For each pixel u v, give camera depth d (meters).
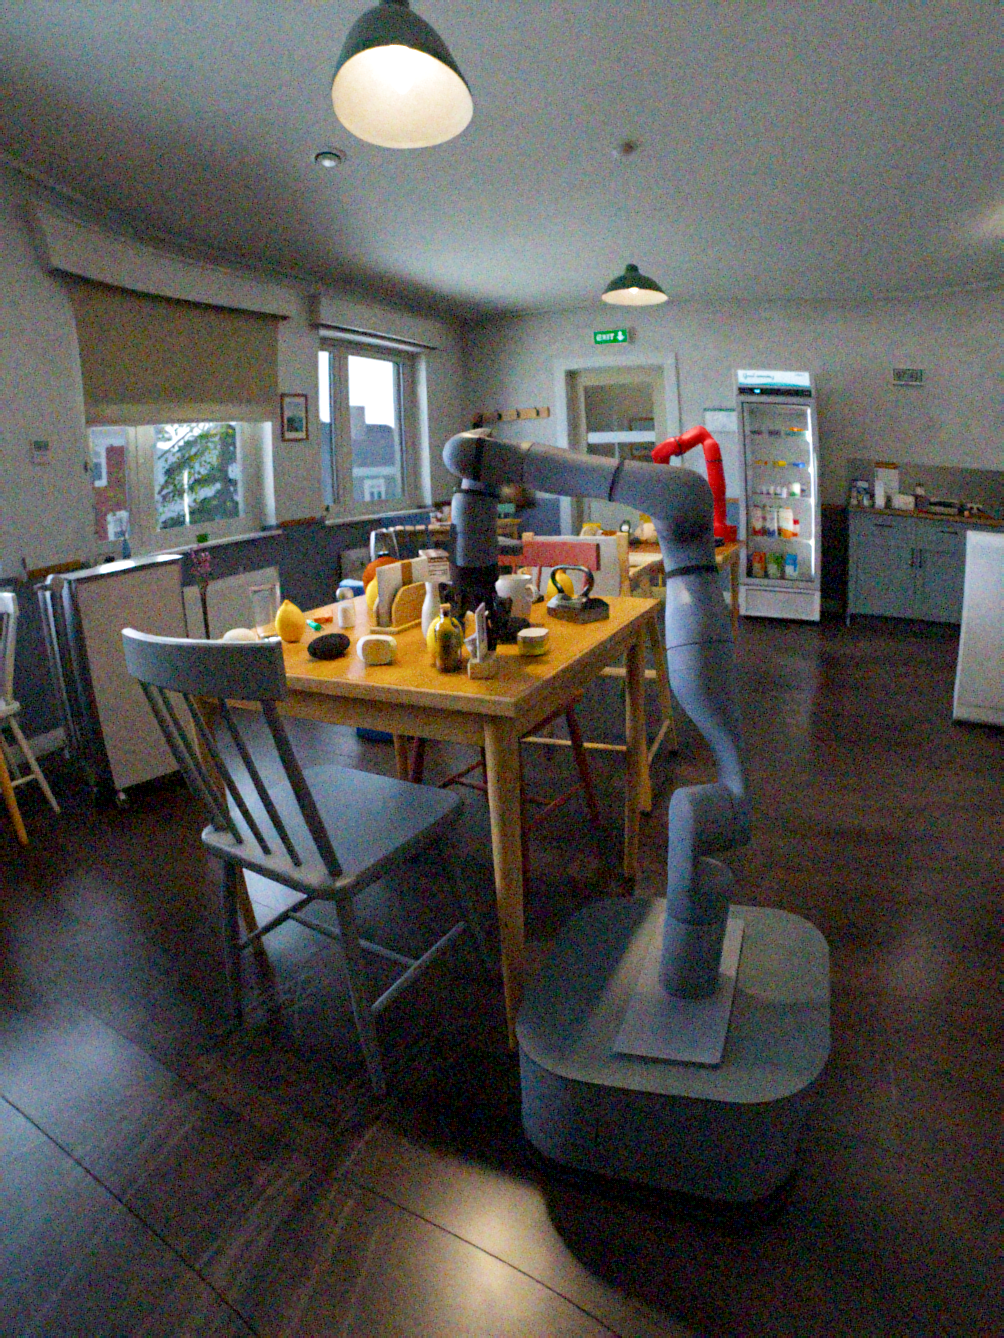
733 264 3.929
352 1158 0.907
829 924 1.456
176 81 1.955
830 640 4.216
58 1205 0.842
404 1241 0.775
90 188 2.486
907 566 4.293
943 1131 0.875
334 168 2.476
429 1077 1.105
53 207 2.370
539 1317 0.691
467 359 5.928
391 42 0.954
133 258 2.690
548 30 1.791
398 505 5.611
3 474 2.407
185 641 0.851
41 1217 0.832
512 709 0.914
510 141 2.354
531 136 2.318
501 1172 0.885
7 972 1.300
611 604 1.542
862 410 4.564
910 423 4.407
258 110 2.067
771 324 4.672
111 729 2.108
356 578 4.827
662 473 0.852
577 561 1.889
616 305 5.187
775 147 2.389
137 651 0.934
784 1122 0.718
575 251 3.873
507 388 5.852
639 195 2.899
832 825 1.926
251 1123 0.963
